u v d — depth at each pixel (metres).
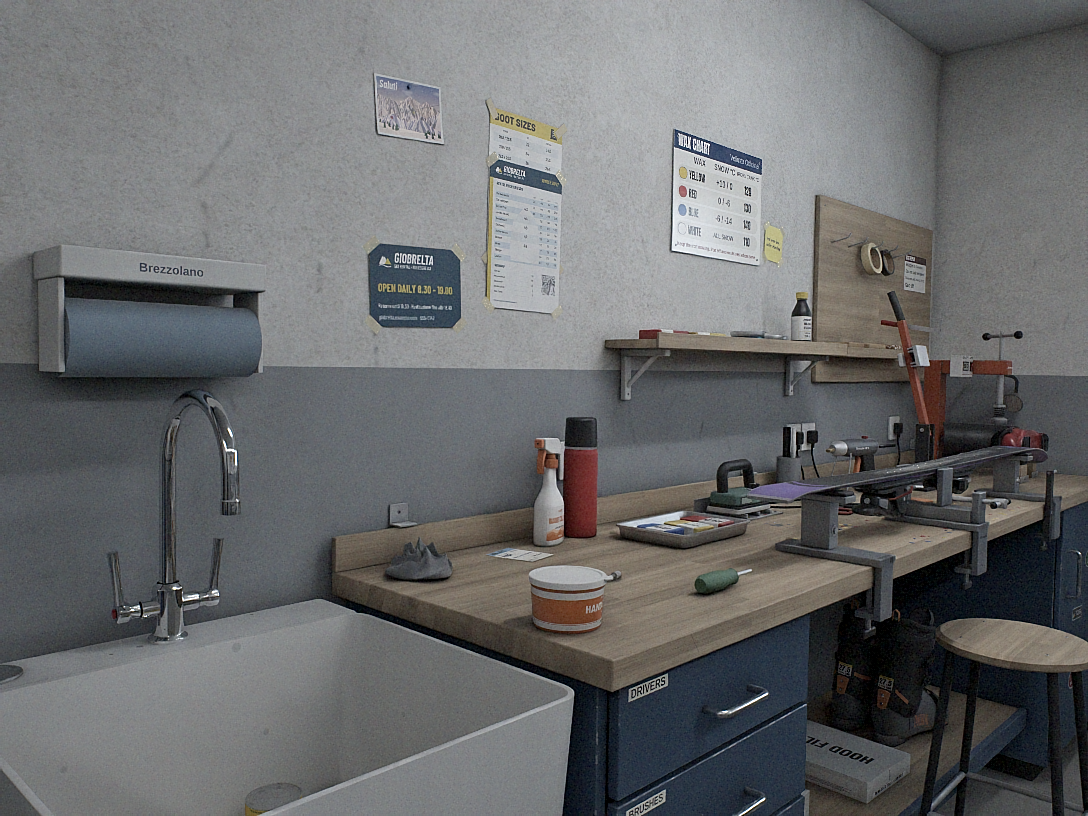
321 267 1.477
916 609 2.532
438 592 1.369
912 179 3.243
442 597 1.339
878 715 2.425
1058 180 3.120
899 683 2.400
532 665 1.187
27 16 1.149
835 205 2.771
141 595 1.284
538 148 1.833
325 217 1.479
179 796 1.188
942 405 3.169
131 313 1.160
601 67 1.970
